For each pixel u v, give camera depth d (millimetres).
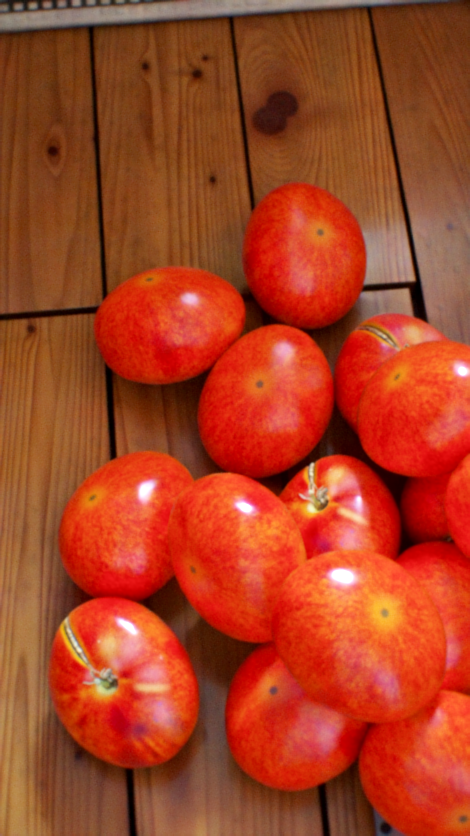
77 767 807
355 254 913
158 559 804
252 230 917
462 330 946
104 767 806
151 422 915
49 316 966
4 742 814
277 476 895
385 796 737
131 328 871
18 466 900
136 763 772
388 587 711
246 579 749
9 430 913
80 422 916
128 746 762
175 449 905
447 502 755
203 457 902
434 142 1025
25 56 1069
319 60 1064
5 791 800
